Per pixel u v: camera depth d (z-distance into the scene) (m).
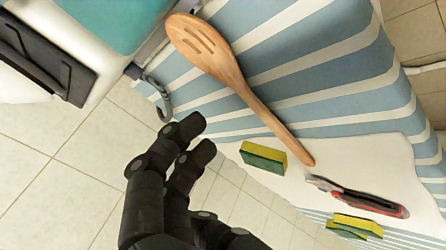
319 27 0.164
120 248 0.107
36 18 0.166
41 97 0.225
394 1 0.864
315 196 0.489
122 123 0.480
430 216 0.338
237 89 0.250
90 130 0.442
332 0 0.146
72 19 0.175
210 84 0.292
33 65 0.212
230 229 0.141
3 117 0.369
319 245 0.864
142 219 0.117
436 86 1.079
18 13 0.163
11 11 0.163
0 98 0.207
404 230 0.434
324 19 0.158
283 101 0.256
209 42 0.213
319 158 0.333
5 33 0.183
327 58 0.183
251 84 0.255
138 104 0.506
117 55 0.195
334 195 0.377
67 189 0.408
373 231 0.448
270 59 0.211
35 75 0.214
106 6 0.140
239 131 0.375
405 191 0.308
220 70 0.239
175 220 0.144
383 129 0.225
